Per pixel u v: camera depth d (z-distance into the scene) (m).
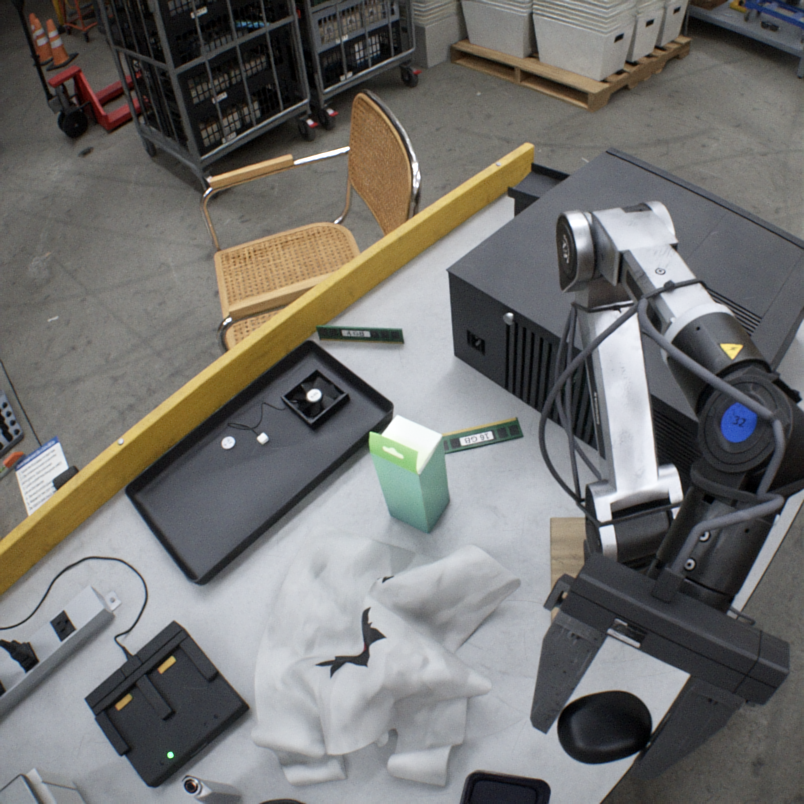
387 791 0.553
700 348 0.382
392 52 3.148
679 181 0.939
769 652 0.267
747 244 0.842
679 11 3.473
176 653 0.626
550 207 0.899
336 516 0.781
